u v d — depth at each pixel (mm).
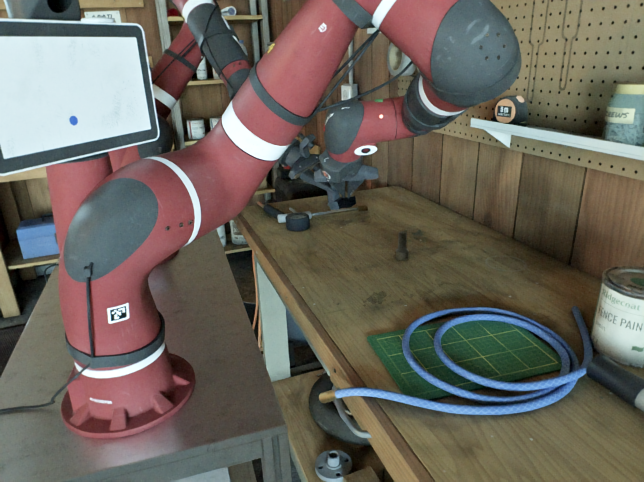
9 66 522
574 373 681
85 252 586
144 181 605
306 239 1285
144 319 699
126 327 675
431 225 1349
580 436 602
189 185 645
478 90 560
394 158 1764
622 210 929
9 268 2742
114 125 656
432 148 1519
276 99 638
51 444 687
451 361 733
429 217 1414
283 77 619
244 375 822
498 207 1270
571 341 796
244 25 3239
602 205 970
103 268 599
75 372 728
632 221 913
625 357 727
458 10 521
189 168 662
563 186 1056
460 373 712
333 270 1095
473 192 1359
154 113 717
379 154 1873
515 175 1190
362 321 883
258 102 648
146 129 708
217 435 693
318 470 1367
